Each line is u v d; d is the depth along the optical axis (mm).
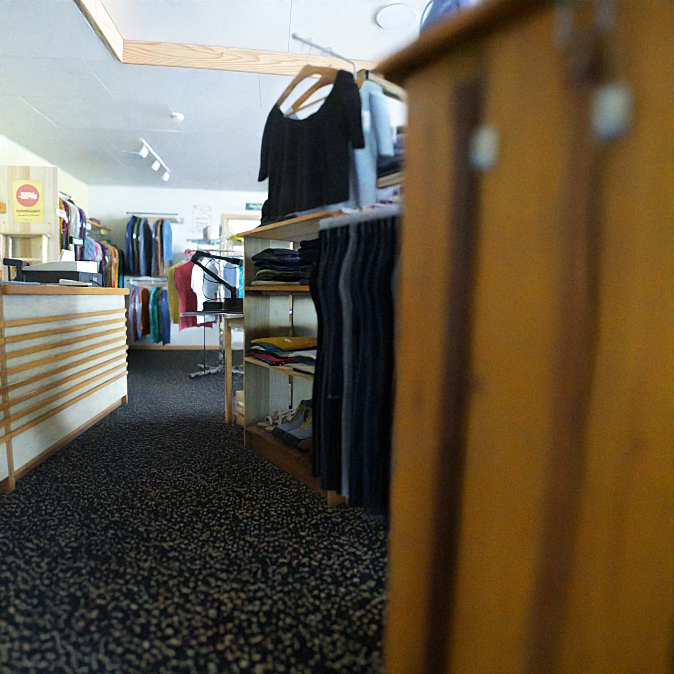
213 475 1957
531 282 426
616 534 368
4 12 2133
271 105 3369
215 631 1029
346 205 1432
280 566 1301
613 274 364
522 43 418
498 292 456
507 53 432
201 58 2762
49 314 2035
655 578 343
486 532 479
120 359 3029
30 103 3266
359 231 1254
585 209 372
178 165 5000
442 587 522
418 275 547
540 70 406
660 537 340
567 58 374
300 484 1887
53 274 2619
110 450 2222
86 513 1571
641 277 347
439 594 526
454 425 499
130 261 5586
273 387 2385
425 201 532
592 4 362
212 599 1144
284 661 946
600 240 372
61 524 1484
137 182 5783
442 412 513
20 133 3903
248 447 2314
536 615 423
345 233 1299
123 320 3056
